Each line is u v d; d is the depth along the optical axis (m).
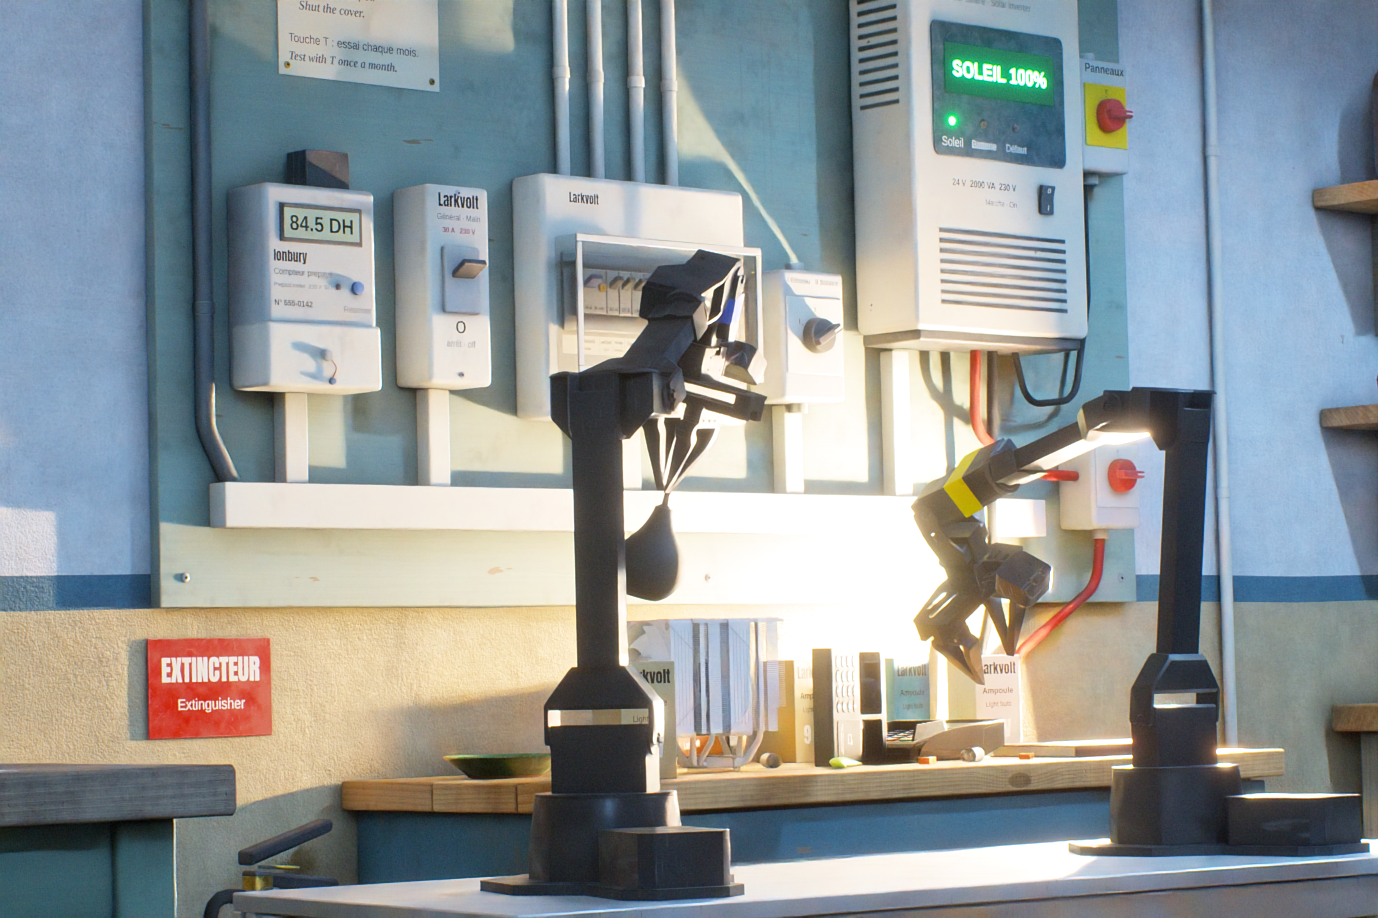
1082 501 4.400
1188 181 4.668
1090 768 3.826
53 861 2.719
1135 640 4.544
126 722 3.527
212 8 3.622
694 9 4.069
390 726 3.743
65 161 3.518
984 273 4.198
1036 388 4.417
